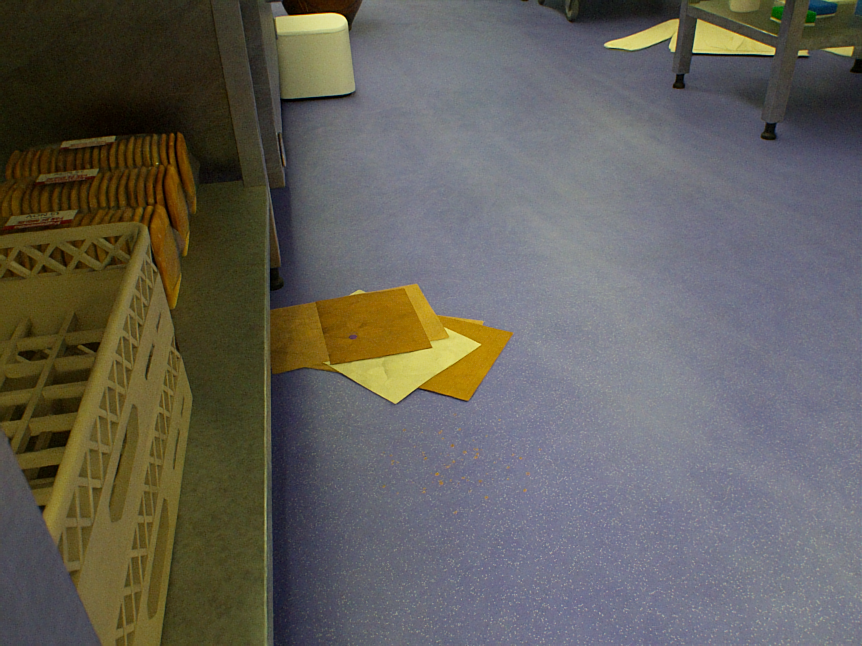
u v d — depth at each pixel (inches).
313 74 91.35
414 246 58.08
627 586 30.96
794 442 37.94
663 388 42.04
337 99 93.28
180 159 43.04
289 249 58.38
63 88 46.74
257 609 21.38
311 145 78.95
